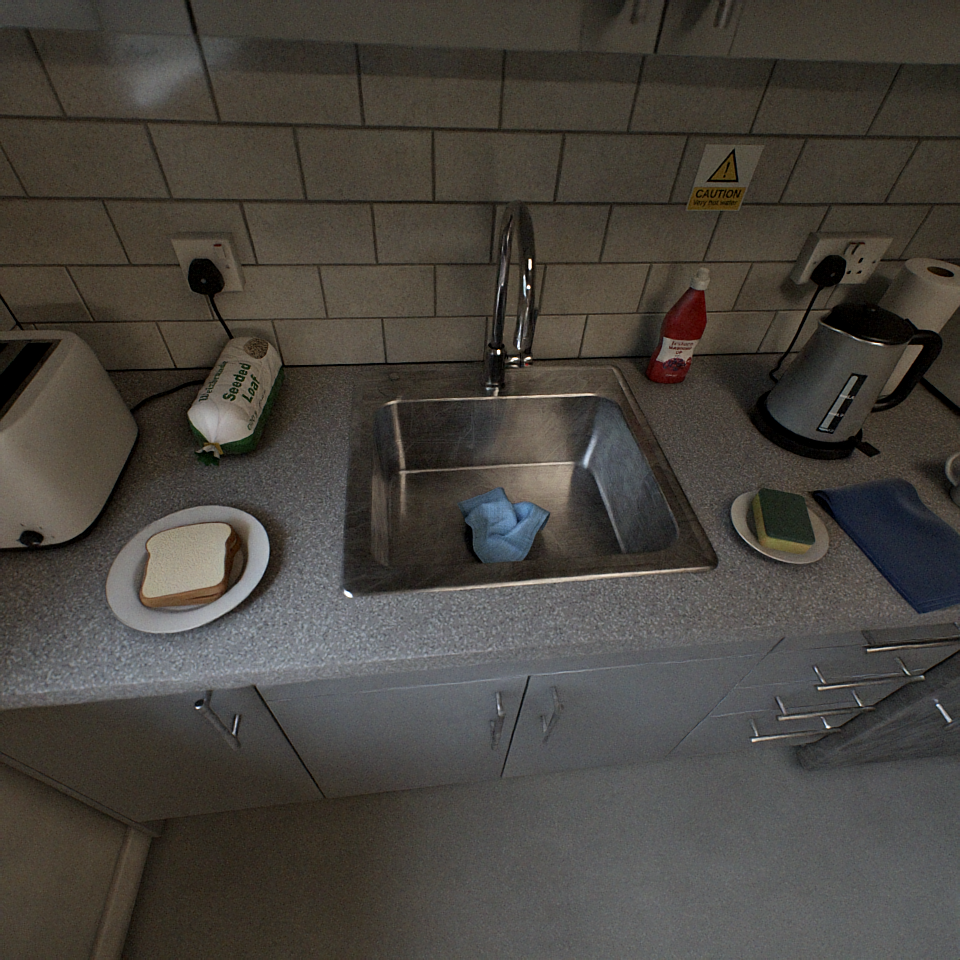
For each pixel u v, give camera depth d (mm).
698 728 1134
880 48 505
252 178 814
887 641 893
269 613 676
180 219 844
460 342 1065
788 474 898
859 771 1432
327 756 989
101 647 636
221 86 730
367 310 992
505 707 913
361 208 862
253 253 897
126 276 898
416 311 1004
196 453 788
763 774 1415
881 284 1081
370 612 684
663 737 1153
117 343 983
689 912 1209
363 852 1257
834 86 816
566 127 813
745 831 1323
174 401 955
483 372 1017
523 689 864
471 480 1088
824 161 894
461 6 448
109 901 1100
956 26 500
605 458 1069
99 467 756
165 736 832
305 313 982
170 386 984
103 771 909
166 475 831
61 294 908
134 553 711
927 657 972
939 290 911
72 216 824
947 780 1428
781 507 786
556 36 470
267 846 1257
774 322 1118
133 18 431
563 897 1216
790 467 910
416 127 792
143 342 987
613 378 1063
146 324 963
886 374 832
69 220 827
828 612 716
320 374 1031
